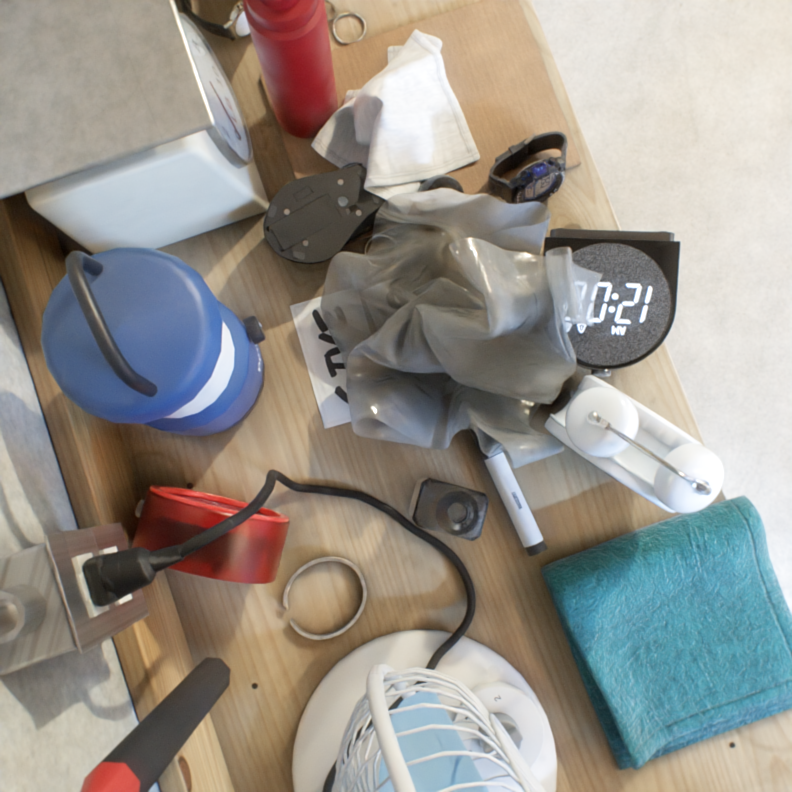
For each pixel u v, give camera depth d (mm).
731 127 1504
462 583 636
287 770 622
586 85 1513
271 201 621
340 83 672
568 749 624
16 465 485
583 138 672
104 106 483
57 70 485
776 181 1494
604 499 643
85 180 514
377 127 619
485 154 666
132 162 515
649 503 642
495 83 672
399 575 637
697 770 622
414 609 634
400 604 634
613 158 1499
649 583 610
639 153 1500
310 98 598
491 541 639
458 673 608
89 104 483
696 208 1489
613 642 610
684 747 624
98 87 484
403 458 646
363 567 637
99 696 488
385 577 637
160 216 598
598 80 1514
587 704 627
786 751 623
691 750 624
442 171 663
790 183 1494
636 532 627
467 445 647
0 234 561
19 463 490
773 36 1522
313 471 645
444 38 676
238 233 664
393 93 635
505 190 639
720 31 1523
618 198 1491
